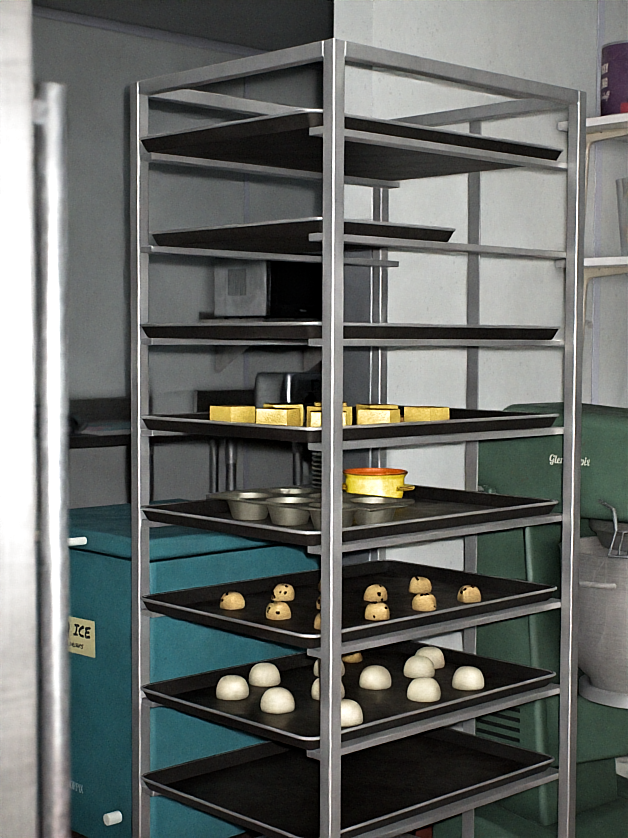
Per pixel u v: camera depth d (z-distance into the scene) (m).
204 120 6.356
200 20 5.968
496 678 2.723
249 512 2.518
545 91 2.508
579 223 2.597
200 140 2.377
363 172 2.775
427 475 3.199
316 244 2.452
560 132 3.486
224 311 6.346
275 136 2.290
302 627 2.393
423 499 2.875
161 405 6.259
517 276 3.394
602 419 2.870
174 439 5.421
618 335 3.701
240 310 6.266
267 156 2.539
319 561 3.050
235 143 2.373
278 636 2.275
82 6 5.728
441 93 3.173
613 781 3.162
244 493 2.592
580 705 2.938
